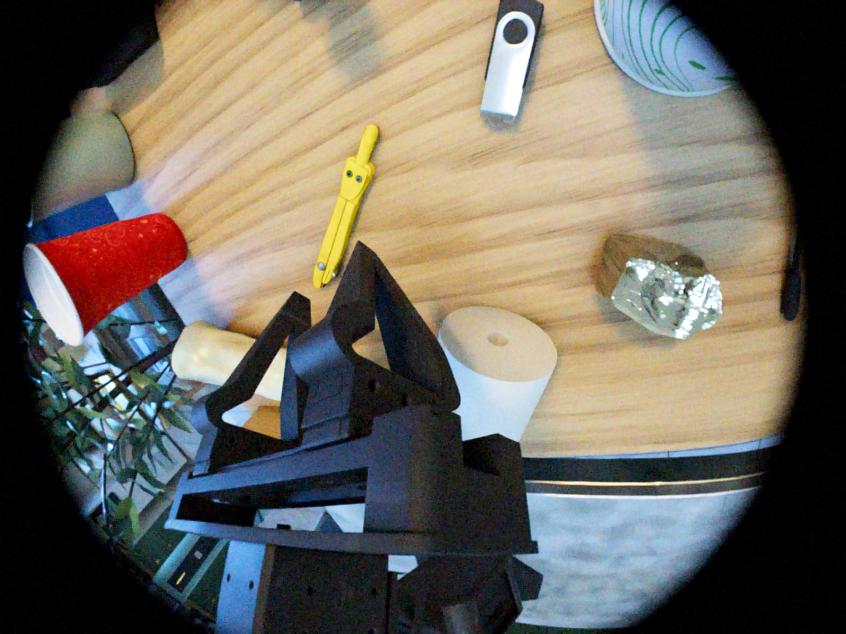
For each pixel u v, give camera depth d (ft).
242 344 0.924
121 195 0.918
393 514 0.183
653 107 0.457
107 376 4.432
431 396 0.334
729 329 0.569
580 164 0.531
